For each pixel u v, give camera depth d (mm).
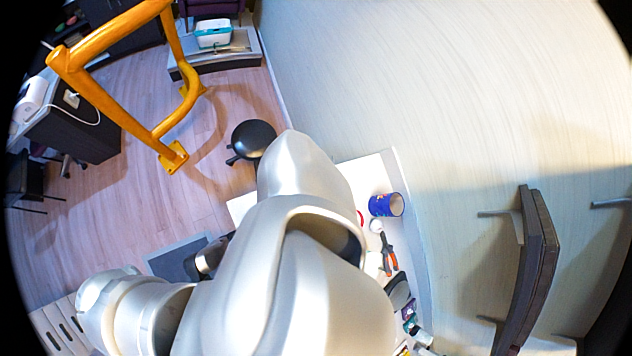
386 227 561
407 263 603
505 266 279
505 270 278
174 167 840
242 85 1178
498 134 240
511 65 143
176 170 868
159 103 776
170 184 836
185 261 391
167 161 811
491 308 315
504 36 117
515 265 249
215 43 824
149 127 739
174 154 823
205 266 415
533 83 121
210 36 733
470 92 257
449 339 506
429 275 571
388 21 313
